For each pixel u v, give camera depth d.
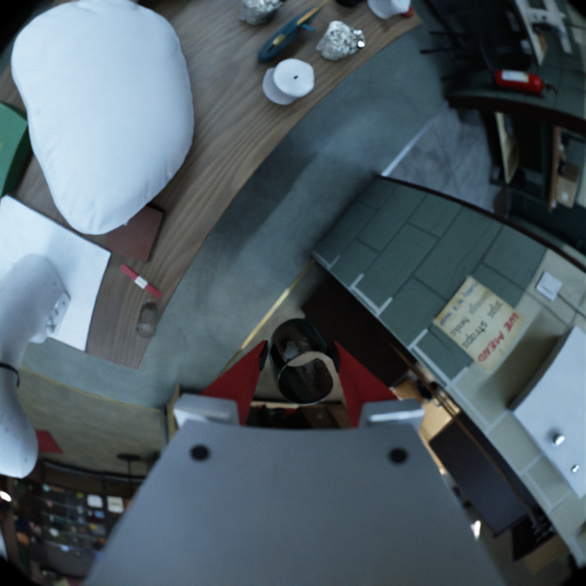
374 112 1.062
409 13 0.211
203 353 1.579
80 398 1.269
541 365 0.425
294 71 0.247
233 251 1.253
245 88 0.285
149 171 0.217
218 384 0.103
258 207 1.168
